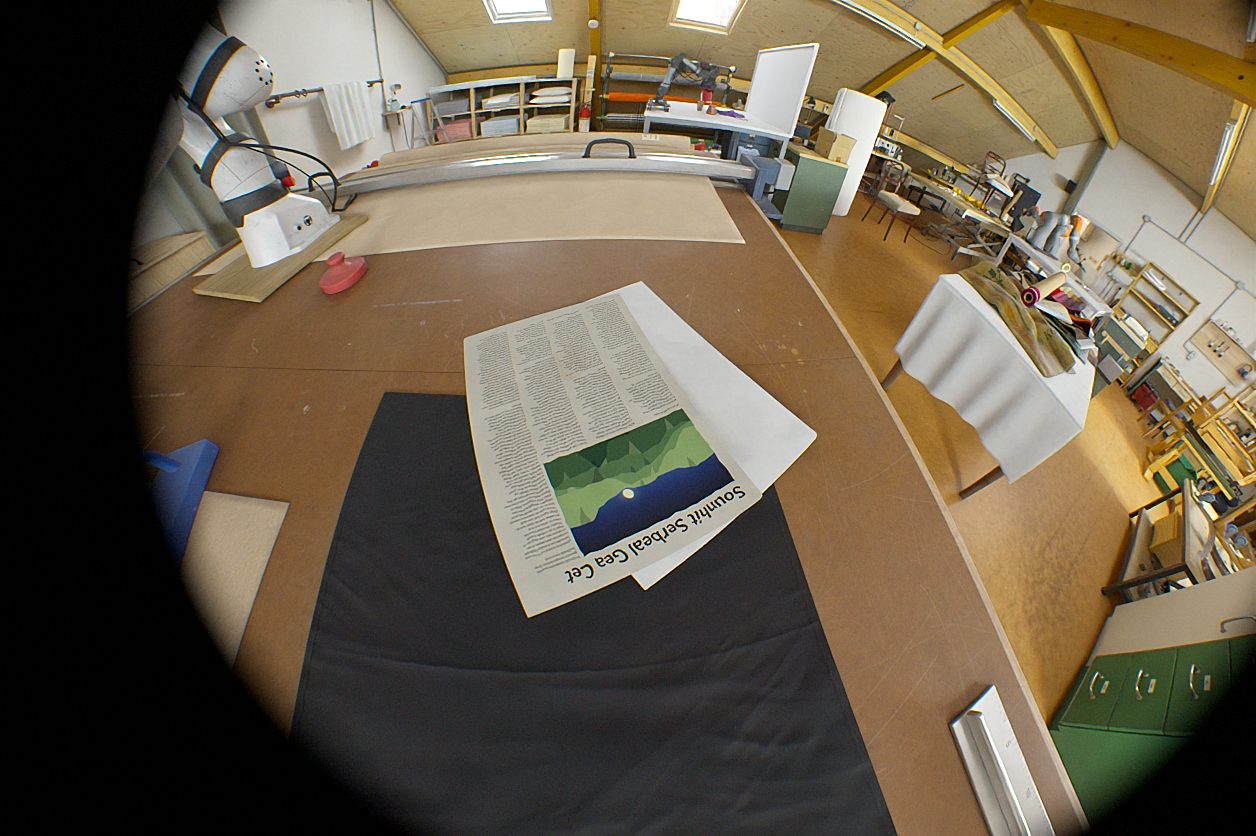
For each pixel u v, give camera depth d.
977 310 1.077
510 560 0.156
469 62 2.340
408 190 0.516
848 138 2.358
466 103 2.376
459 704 0.069
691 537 0.211
